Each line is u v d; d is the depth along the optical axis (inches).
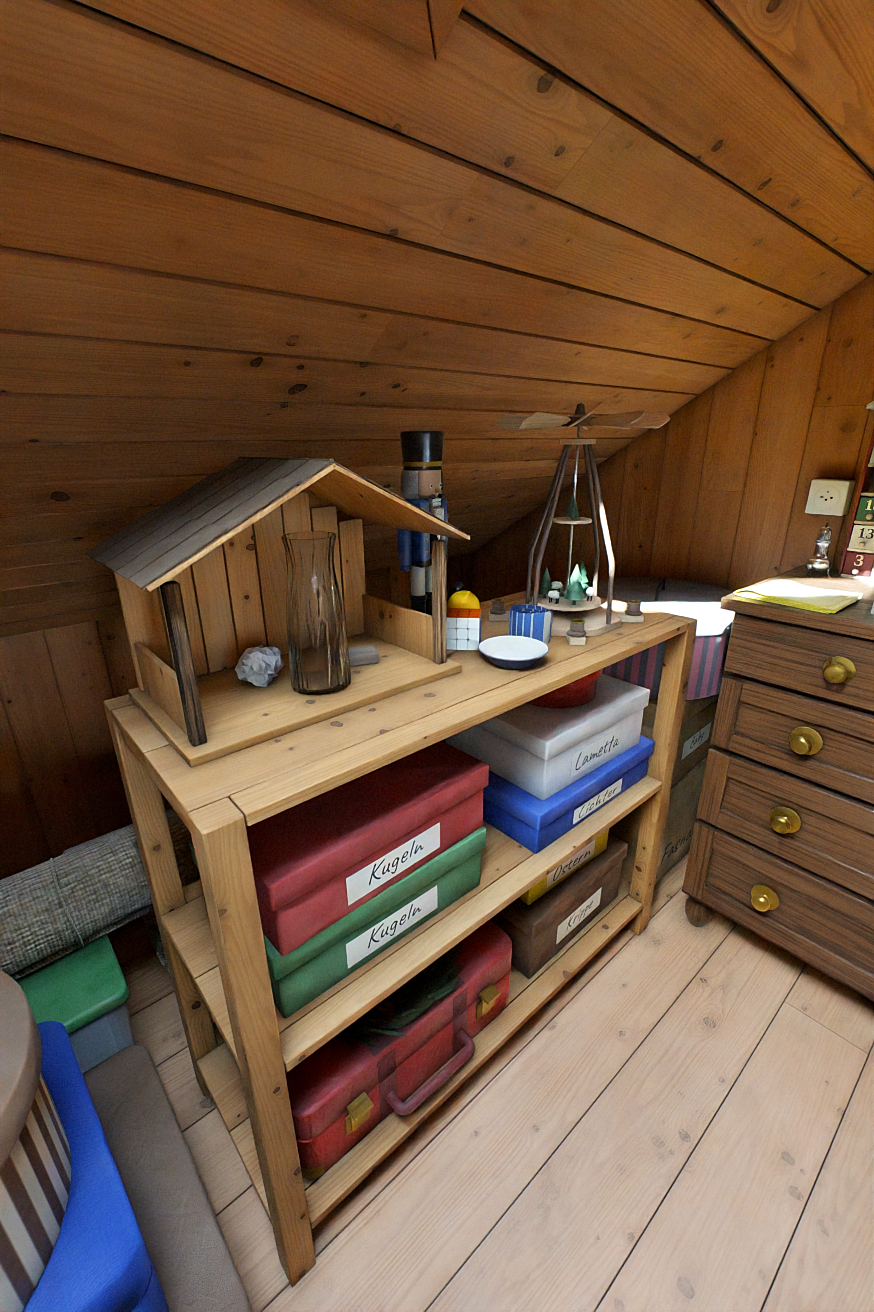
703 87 22.35
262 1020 23.88
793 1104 38.96
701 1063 41.65
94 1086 33.55
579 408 37.03
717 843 47.96
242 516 22.49
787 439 51.39
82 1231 21.89
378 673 31.82
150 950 51.53
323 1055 32.89
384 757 24.58
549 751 36.94
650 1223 33.08
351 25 16.11
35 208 17.65
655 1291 30.38
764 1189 34.51
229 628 32.19
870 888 39.75
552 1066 41.61
